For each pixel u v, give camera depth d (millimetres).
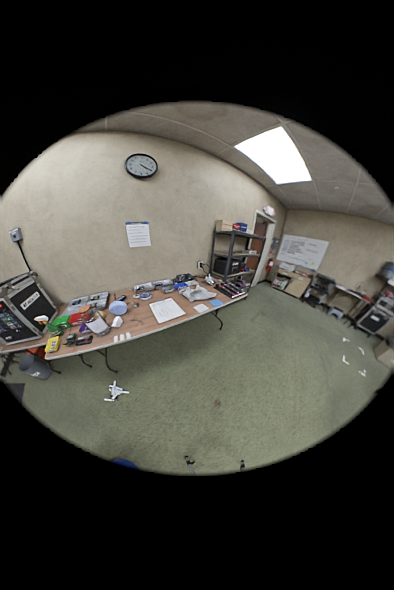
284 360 888
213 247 1361
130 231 807
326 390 377
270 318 1604
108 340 499
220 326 1481
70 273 680
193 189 821
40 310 420
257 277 2783
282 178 767
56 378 434
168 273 1273
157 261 1116
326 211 1110
